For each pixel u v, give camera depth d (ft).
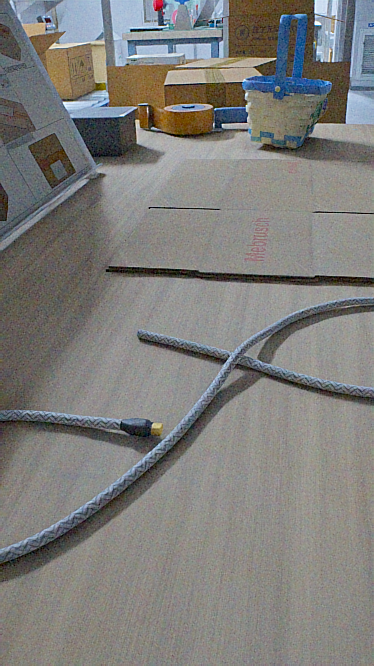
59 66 7.857
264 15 6.905
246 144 3.639
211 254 2.017
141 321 1.663
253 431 1.222
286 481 1.091
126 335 1.597
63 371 1.452
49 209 2.623
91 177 3.060
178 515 1.030
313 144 3.577
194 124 3.858
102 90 9.036
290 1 6.716
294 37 6.974
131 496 1.074
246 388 1.358
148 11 22.074
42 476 1.129
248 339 1.466
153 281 1.897
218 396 1.335
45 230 2.376
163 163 3.285
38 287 1.894
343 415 1.256
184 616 0.856
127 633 0.835
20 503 1.068
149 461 1.126
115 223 2.414
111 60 6.997
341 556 0.937
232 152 3.459
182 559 0.946
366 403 1.289
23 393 1.376
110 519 1.027
